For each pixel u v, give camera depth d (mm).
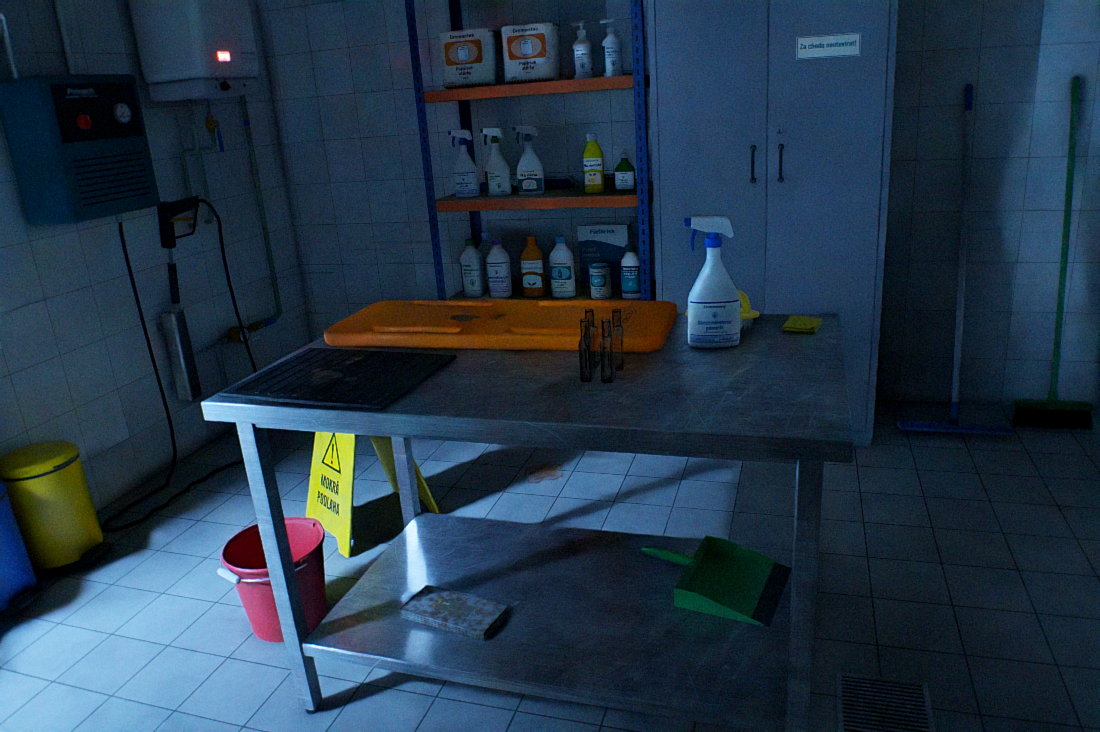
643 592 1847
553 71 3003
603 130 3330
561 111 3355
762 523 2484
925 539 2327
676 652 1639
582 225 3319
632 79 2798
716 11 2595
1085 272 2958
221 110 3410
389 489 2885
